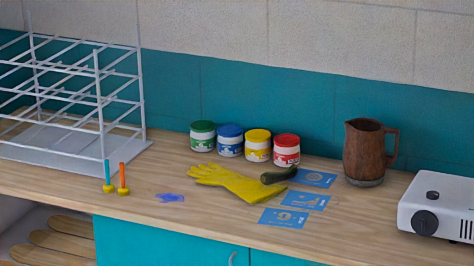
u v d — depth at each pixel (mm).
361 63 2942
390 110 2961
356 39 2919
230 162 3096
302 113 3091
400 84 2915
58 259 3332
